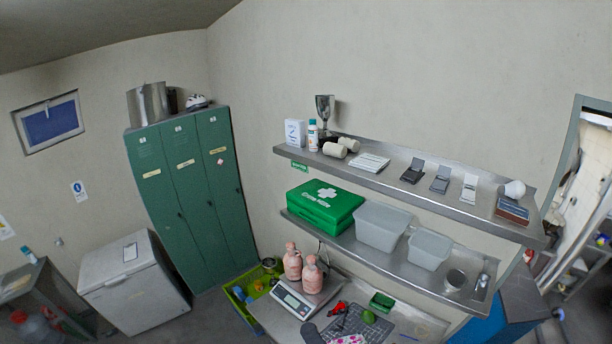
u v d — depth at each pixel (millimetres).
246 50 1250
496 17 321
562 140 280
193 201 1580
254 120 1424
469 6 368
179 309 1474
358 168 653
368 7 621
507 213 337
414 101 652
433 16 475
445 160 627
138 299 1144
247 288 1631
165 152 1320
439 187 490
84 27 539
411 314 873
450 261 615
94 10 461
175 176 1421
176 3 844
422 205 484
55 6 272
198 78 1754
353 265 1157
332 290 1011
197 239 1672
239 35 1257
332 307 1004
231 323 1553
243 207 1970
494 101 439
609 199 485
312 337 825
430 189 505
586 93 188
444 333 756
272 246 1908
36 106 637
